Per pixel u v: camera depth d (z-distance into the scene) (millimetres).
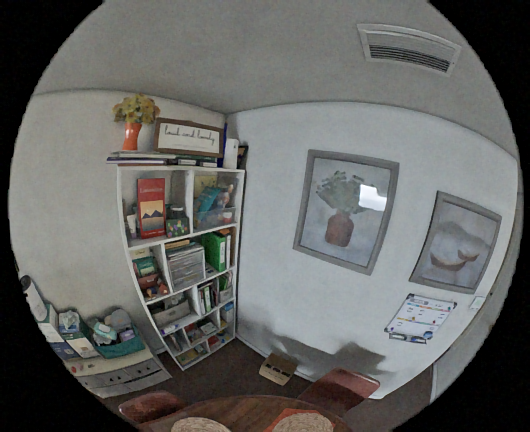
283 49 387
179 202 926
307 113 841
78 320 306
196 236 1301
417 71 233
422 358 343
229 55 436
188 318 976
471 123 212
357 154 711
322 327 886
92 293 530
